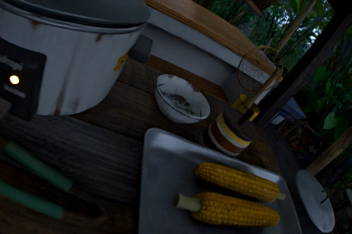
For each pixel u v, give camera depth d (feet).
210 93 3.918
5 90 0.639
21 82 0.621
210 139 1.416
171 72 3.685
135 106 1.351
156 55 3.822
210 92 3.949
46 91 0.755
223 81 4.371
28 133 0.823
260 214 1.006
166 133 1.177
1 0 0.496
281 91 1.926
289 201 1.358
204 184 1.173
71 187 0.740
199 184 1.154
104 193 0.848
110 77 0.965
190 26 2.533
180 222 0.922
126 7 0.768
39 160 0.717
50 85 0.744
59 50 0.658
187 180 1.131
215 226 0.997
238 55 2.938
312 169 3.743
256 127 2.113
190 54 3.882
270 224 1.055
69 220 0.685
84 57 0.736
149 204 0.912
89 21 0.674
